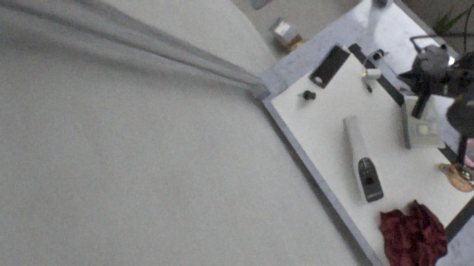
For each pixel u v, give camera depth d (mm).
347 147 421
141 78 228
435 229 361
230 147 289
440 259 361
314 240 324
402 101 429
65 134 138
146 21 309
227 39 630
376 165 360
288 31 1207
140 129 188
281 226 275
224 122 317
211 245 176
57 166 125
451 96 251
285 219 293
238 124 351
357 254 437
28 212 105
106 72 195
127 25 182
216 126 292
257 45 1038
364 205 387
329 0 1464
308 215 360
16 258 94
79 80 168
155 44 208
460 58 361
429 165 409
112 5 265
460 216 382
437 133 410
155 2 374
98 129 157
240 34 848
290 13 1431
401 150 418
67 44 179
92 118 159
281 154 427
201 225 180
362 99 453
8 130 117
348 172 406
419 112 283
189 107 267
